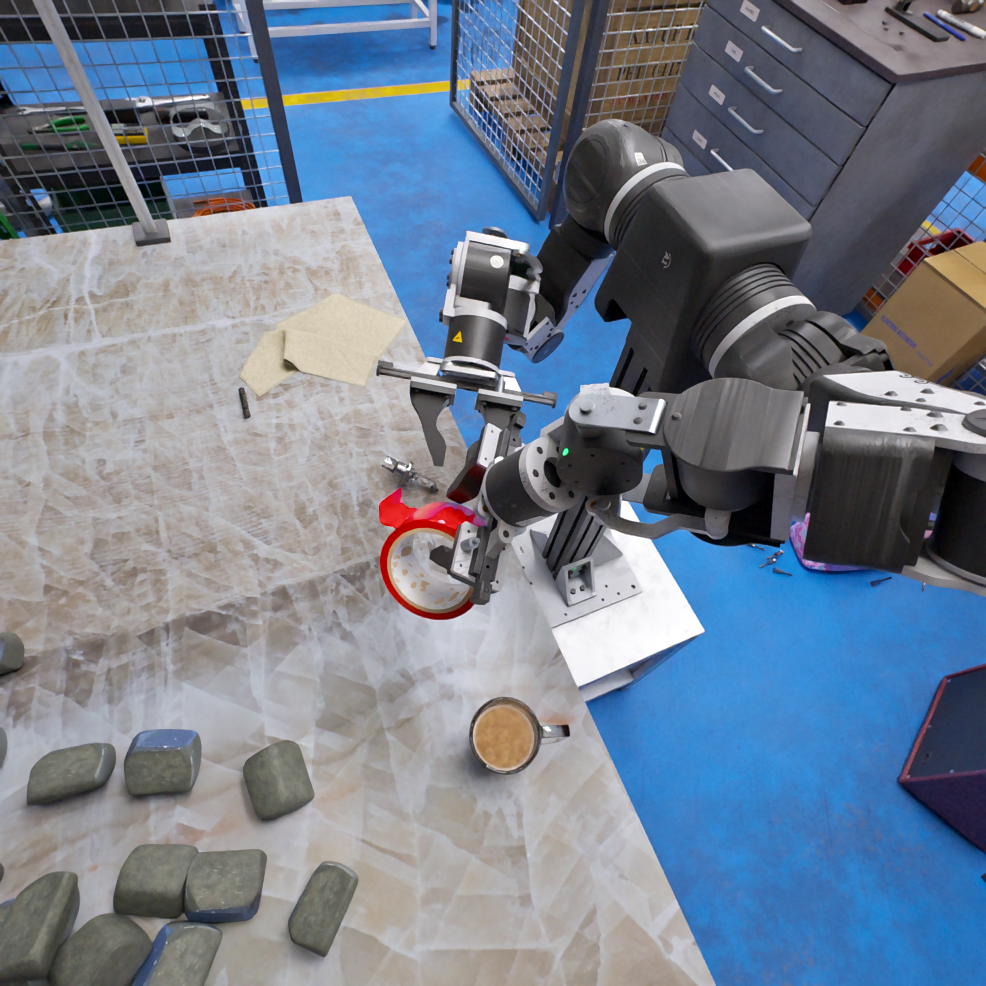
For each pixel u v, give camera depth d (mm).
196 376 957
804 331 458
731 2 1747
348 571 807
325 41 3173
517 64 2730
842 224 1803
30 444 858
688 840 1333
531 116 2706
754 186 516
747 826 1362
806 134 1644
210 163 1783
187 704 697
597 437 362
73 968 527
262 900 607
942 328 1727
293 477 876
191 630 743
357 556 820
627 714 1467
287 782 630
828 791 1422
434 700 729
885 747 1492
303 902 581
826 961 1245
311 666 735
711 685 1529
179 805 643
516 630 788
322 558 813
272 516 839
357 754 688
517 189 2546
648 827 1339
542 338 737
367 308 1080
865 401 359
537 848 657
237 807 647
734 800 1388
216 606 762
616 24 2129
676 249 493
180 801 645
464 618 789
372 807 661
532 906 628
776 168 1761
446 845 649
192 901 561
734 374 473
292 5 3086
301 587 788
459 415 1913
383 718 712
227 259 1111
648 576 1154
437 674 746
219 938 563
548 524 1172
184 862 588
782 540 354
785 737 1478
